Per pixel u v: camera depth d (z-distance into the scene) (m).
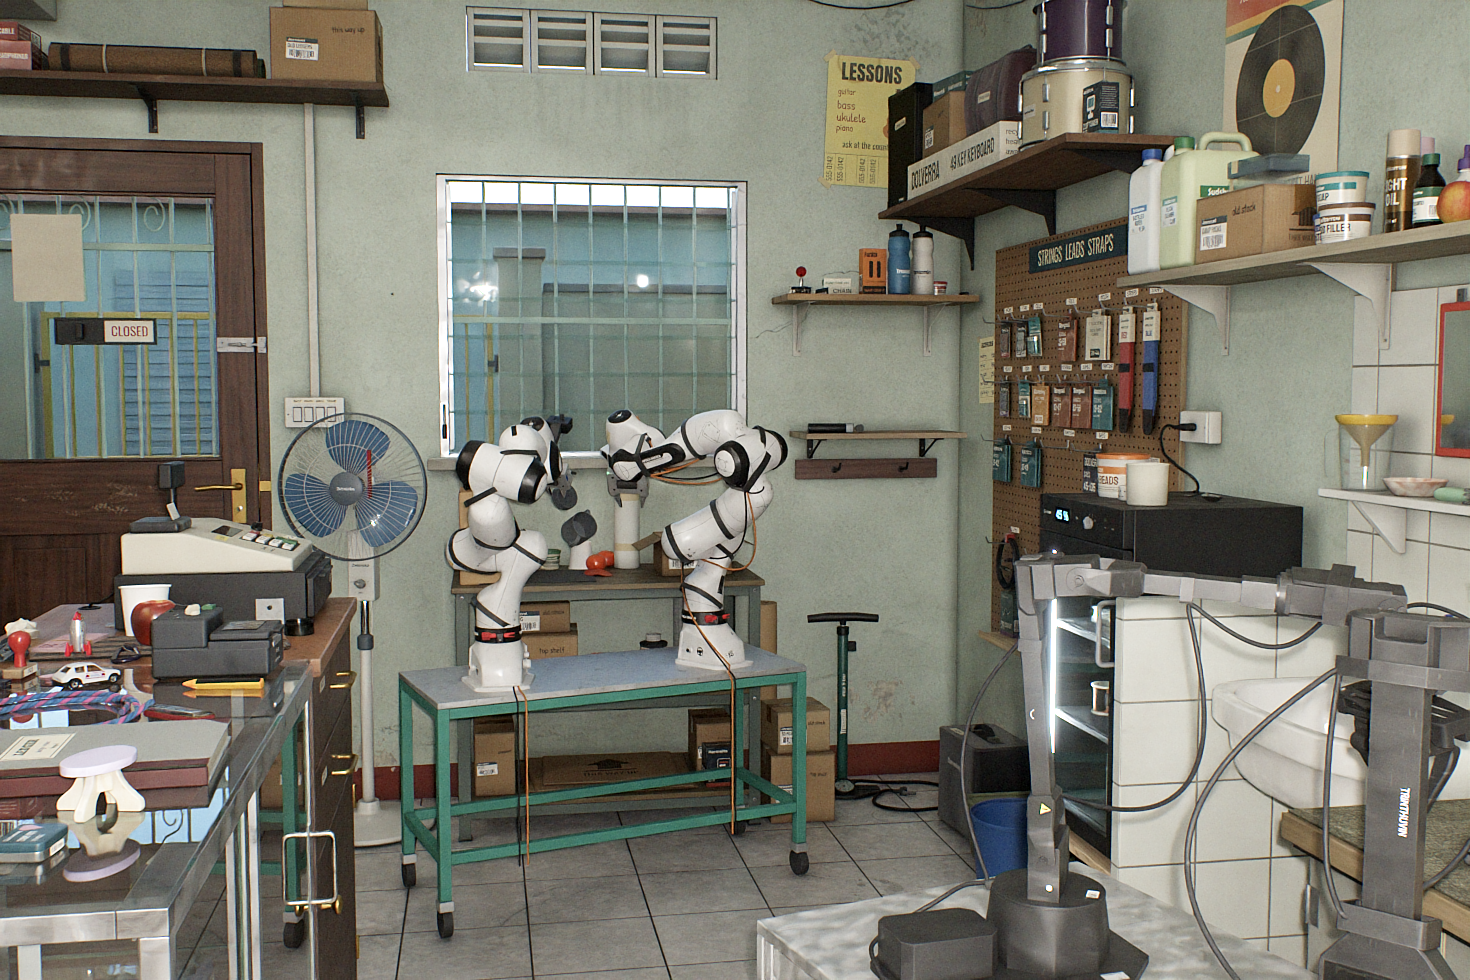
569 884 3.729
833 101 4.582
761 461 3.569
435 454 4.439
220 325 4.301
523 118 4.414
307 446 4.369
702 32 4.503
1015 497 4.182
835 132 4.590
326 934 2.374
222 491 4.336
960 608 4.743
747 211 4.567
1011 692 4.294
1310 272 2.668
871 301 4.442
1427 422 2.379
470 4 4.362
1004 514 4.272
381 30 4.239
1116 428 3.511
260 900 1.713
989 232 4.426
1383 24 2.492
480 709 3.362
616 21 4.467
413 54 4.342
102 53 3.953
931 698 4.788
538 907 3.565
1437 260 2.360
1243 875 2.583
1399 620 1.140
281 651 2.170
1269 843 2.588
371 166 4.344
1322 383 2.687
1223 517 2.656
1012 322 4.187
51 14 4.099
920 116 4.325
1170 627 2.522
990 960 1.476
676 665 3.755
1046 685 1.532
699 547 3.728
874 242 4.641
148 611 2.290
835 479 4.675
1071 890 1.526
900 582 4.740
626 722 4.608
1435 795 1.397
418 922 3.467
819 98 4.575
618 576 4.257
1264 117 2.869
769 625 4.537
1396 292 2.454
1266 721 1.169
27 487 4.236
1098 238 3.591
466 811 3.757
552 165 4.440
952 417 4.731
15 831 1.306
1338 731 2.400
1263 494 2.895
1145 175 2.959
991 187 3.855
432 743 4.502
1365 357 2.543
